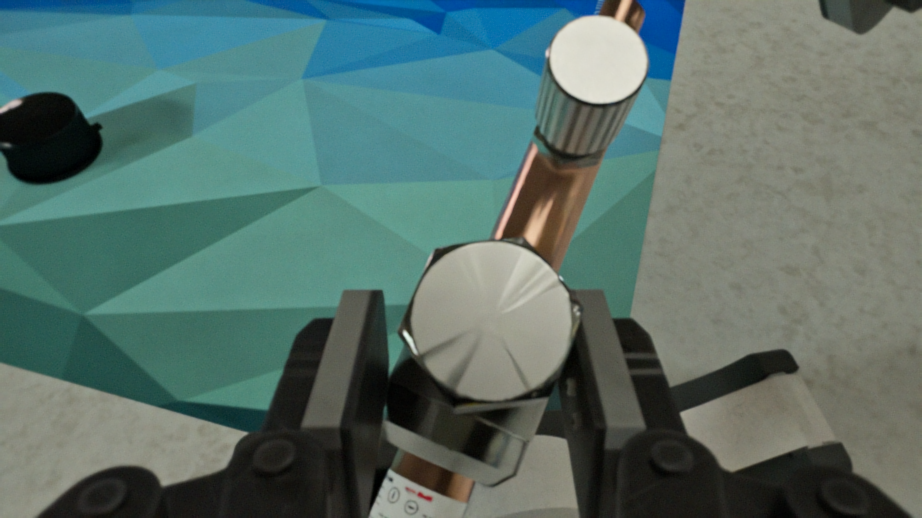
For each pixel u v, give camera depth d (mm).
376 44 387
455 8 408
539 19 399
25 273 291
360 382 98
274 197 315
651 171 320
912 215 300
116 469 83
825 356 258
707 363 258
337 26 399
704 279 282
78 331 272
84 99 362
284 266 290
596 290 120
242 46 389
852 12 110
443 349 97
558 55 108
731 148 329
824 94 352
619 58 108
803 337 264
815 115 342
